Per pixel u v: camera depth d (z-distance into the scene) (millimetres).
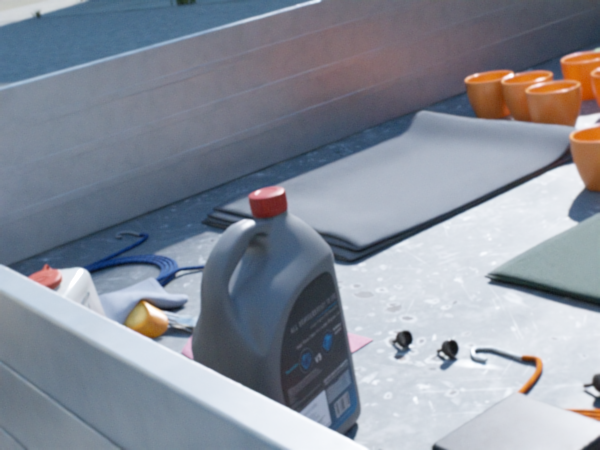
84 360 608
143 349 558
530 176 1877
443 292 1444
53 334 643
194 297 1630
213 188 2285
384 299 1463
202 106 2224
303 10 2355
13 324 717
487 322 1319
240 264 1038
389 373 1236
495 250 1562
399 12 2536
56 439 732
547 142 1970
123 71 2096
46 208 2036
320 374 1051
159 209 2203
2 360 784
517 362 1197
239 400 475
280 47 2329
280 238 1036
